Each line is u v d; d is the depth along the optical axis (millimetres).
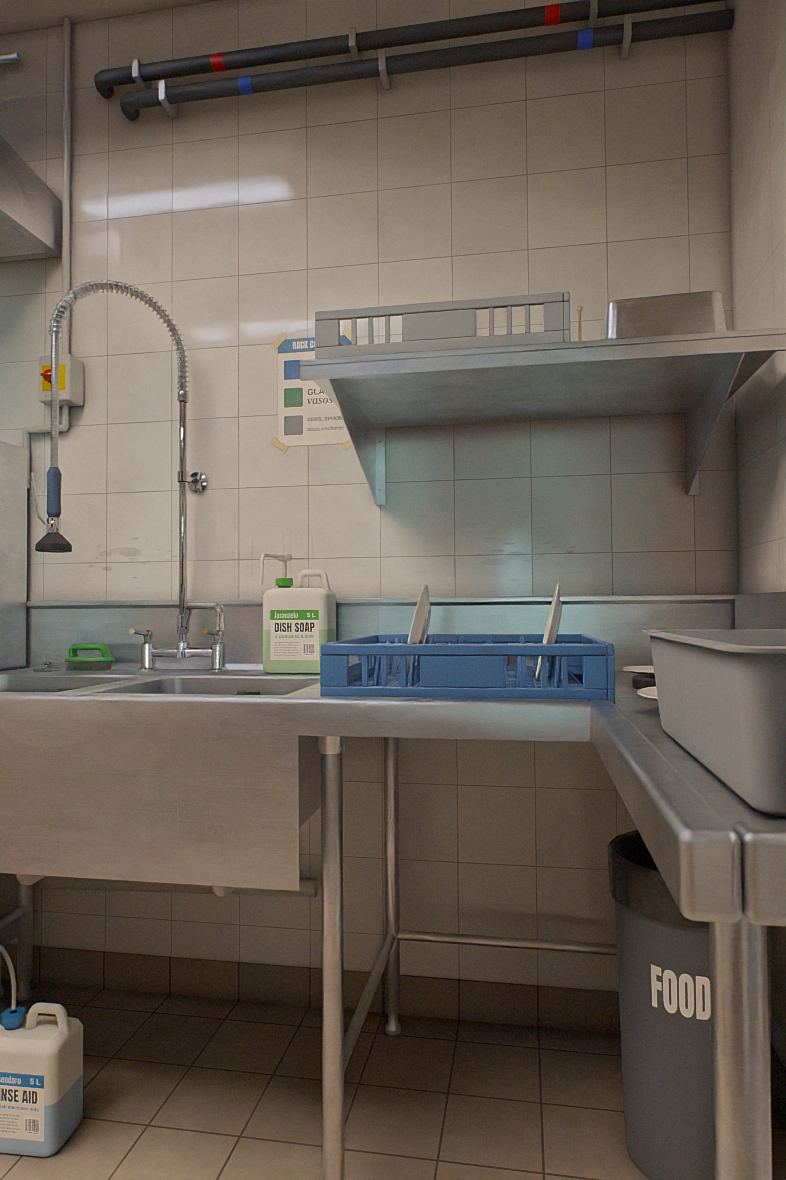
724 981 527
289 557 1902
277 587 2031
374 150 2018
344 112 2036
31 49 2210
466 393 1677
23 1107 1439
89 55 2176
